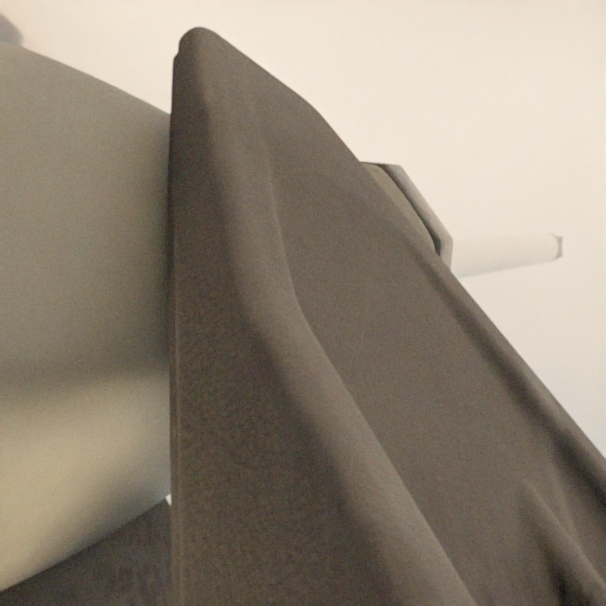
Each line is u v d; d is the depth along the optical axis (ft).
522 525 0.184
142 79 1.856
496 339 0.219
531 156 1.221
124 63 1.855
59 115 0.188
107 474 0.177
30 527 0.169
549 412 0.214
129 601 0.265
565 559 0.177
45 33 2.010
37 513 0.166
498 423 0.203
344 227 0.205
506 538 0.178
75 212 0.171
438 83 1.234
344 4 1.240
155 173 0.201
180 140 0.198
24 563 0.187
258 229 0.169
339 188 0.213
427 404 0.186
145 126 0.213
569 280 1.384
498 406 0.207
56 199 0.169
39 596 0.247
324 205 0.204
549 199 1.266
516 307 1.551
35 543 0.179
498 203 1.354
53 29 1.964
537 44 1.060
